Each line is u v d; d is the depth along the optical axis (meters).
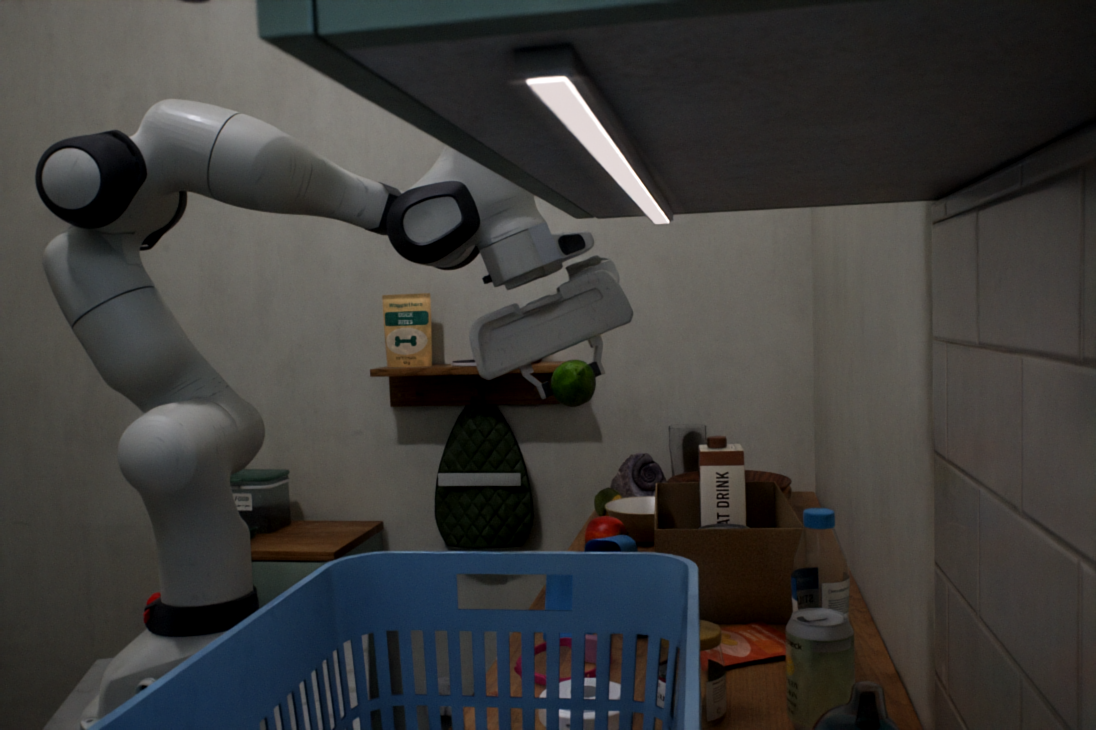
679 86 0.356
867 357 1.273
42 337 2.451
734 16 0.272
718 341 2.132
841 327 1.561
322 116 2.262
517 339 1.117
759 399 2.126
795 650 0.919
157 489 1.059
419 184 1.101
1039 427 0.541
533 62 0.294
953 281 0.739
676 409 2.162
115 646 2.485
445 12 0.268
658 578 0.817
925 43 0.308
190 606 1.134
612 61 0.316
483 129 0.425
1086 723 0.478
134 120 2.353
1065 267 0.493
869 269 1.238
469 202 1.082
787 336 2.103
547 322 1.120
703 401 2.149
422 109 0.384
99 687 1.254
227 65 2.296
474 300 2.229
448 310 2.243
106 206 1.063
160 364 1.137
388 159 2.240
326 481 2.336
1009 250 0.591
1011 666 0.606
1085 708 0.479
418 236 1.086
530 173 0.565
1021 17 0.283
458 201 1.075
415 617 0.854
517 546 2.258
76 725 1.136
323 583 0.805
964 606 0.727
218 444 1.105
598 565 0.830
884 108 0.410
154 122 1.098
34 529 2.501
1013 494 0.593
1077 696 0.489
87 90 2.370
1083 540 0.476
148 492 1.065
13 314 2.461
